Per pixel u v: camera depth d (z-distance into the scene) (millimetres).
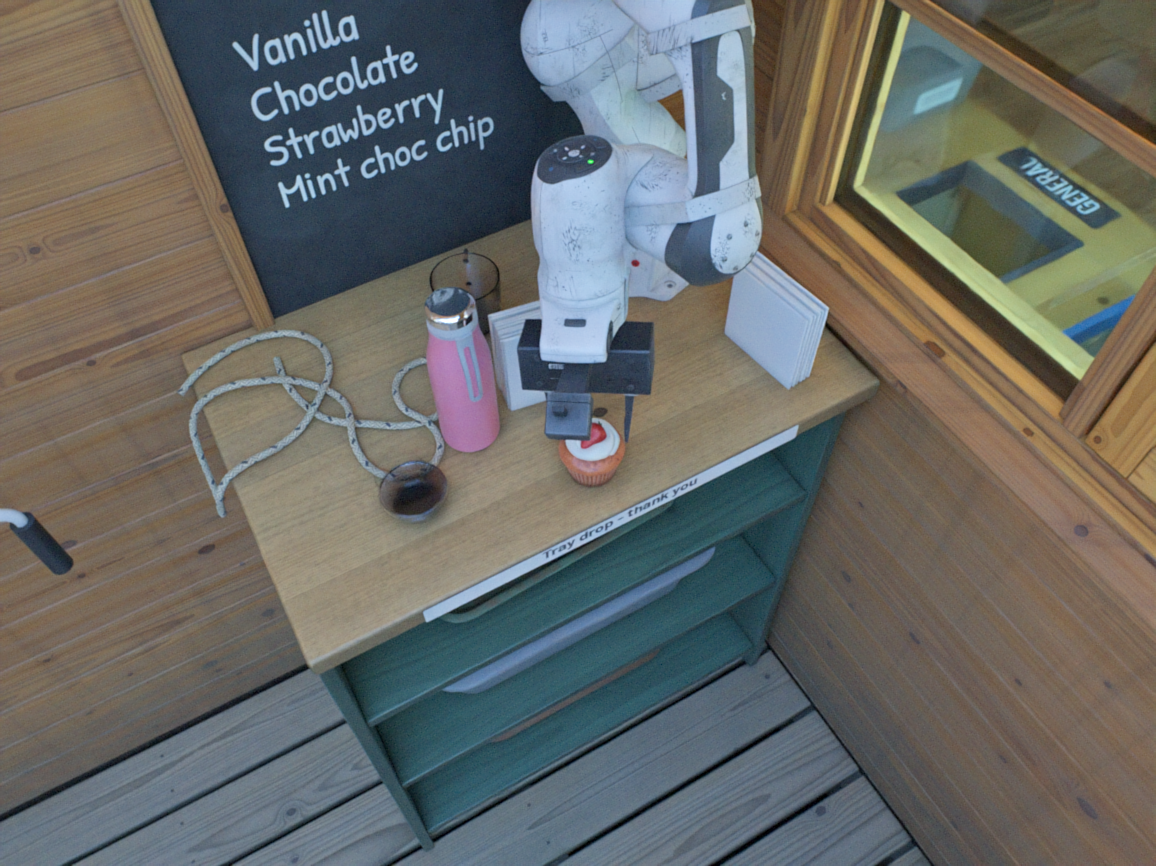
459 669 1265
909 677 1510
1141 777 1116
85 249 1068
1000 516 1149
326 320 1258
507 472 1101
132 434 1297
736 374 1179
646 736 1865
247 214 1128
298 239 1190
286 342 1236
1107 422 952
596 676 1545
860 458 1374
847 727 1801
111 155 1006
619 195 853
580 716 1791
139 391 1250
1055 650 1161
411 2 1040
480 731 1497
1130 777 1134
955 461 1183
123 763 1866
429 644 1288
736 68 774
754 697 1905
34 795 1824
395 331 1242
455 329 957
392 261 1293
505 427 1140
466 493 1085
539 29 1000
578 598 1322
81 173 1003
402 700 1242
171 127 996
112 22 913
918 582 1372
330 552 1044
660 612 1610
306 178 1133
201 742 1886
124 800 1823
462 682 1390
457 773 1734
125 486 1360
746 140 812
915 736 1575
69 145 976
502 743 1765
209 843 1770
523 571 1049
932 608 1368
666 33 761
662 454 1109
